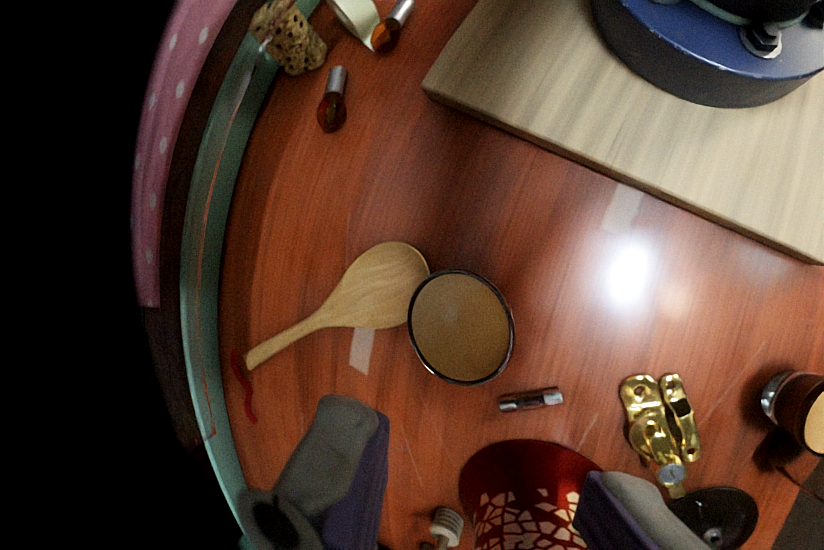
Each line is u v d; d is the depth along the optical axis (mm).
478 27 189
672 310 231
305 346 138
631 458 209
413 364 172
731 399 237
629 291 224
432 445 166
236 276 110
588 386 208
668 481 190
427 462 162
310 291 147
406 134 185
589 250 219
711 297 240
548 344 204
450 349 134
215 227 90
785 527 1184
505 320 145
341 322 146
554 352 204
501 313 145
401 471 152
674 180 220
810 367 259
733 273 247
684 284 235
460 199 195
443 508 156
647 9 178
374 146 176
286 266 139
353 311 152
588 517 52
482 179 201
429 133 191
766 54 196
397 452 154
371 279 164
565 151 208
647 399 214
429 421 169
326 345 147
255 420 89
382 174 177
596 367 211
